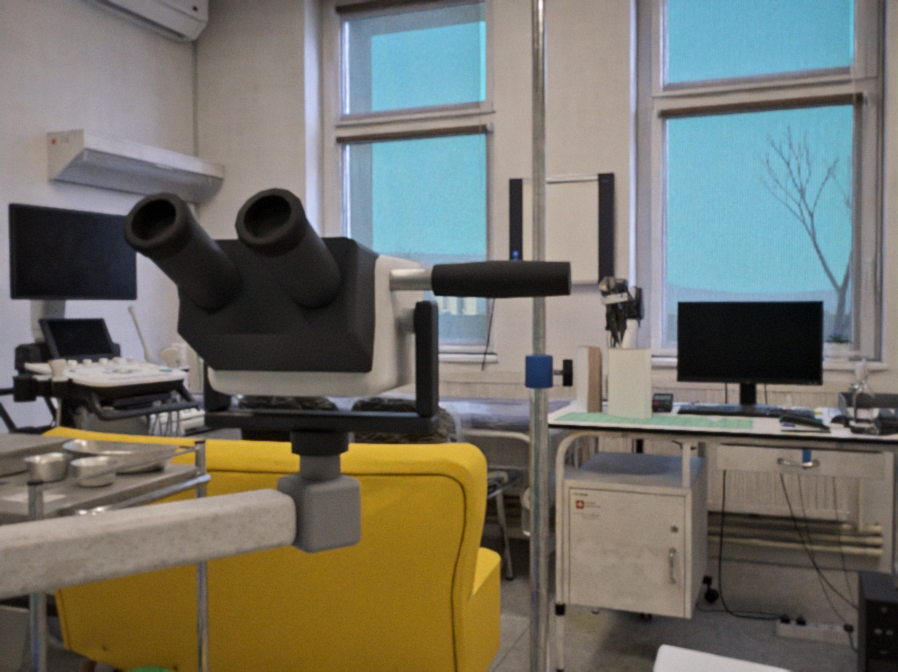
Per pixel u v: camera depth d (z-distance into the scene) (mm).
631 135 4125
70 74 4116
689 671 1713
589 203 4145
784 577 3758
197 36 4799
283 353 515
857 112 3897
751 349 3092
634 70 4191
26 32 3876
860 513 3701
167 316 4776
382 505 2060
